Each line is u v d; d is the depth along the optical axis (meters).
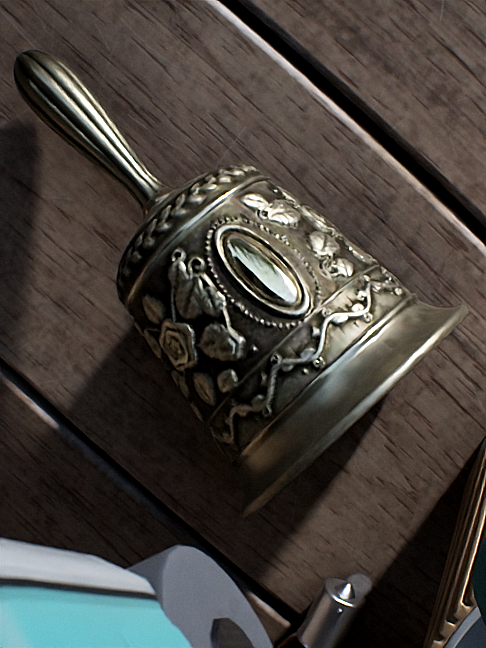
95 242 0.278
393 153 0.257
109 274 0.281
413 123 0.249
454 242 0.257
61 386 0.296
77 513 0.311
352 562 0.296
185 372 0.225
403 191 0.255
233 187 0.224
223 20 0.249
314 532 0.295
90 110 0.245
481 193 0.251
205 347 0.216
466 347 0.266
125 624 0.055
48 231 0.280
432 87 0.244
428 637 0.180
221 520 0.301
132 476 0.310
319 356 0.207
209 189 0.222
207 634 0.067
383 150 0.253
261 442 0.214
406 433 0.278
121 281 0.231
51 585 0.050
